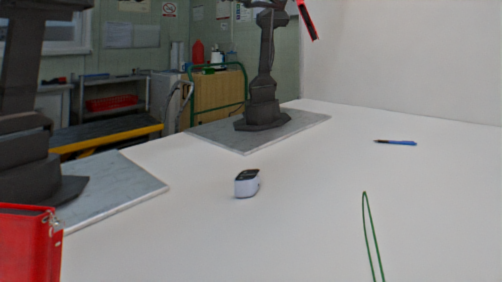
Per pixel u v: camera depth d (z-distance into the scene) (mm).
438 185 542
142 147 783
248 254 376
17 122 484
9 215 238
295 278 336
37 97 2060
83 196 515
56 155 532
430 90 1026
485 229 414
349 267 351
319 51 1362
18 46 480
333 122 979
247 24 2669
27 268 232
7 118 473
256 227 431
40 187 485
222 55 2631
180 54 2950
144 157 712
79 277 345
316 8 1386
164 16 3133
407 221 437
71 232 427
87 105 2407
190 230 428
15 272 233
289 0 2229
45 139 522
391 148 732
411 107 1068
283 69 2337
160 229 432
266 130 877
